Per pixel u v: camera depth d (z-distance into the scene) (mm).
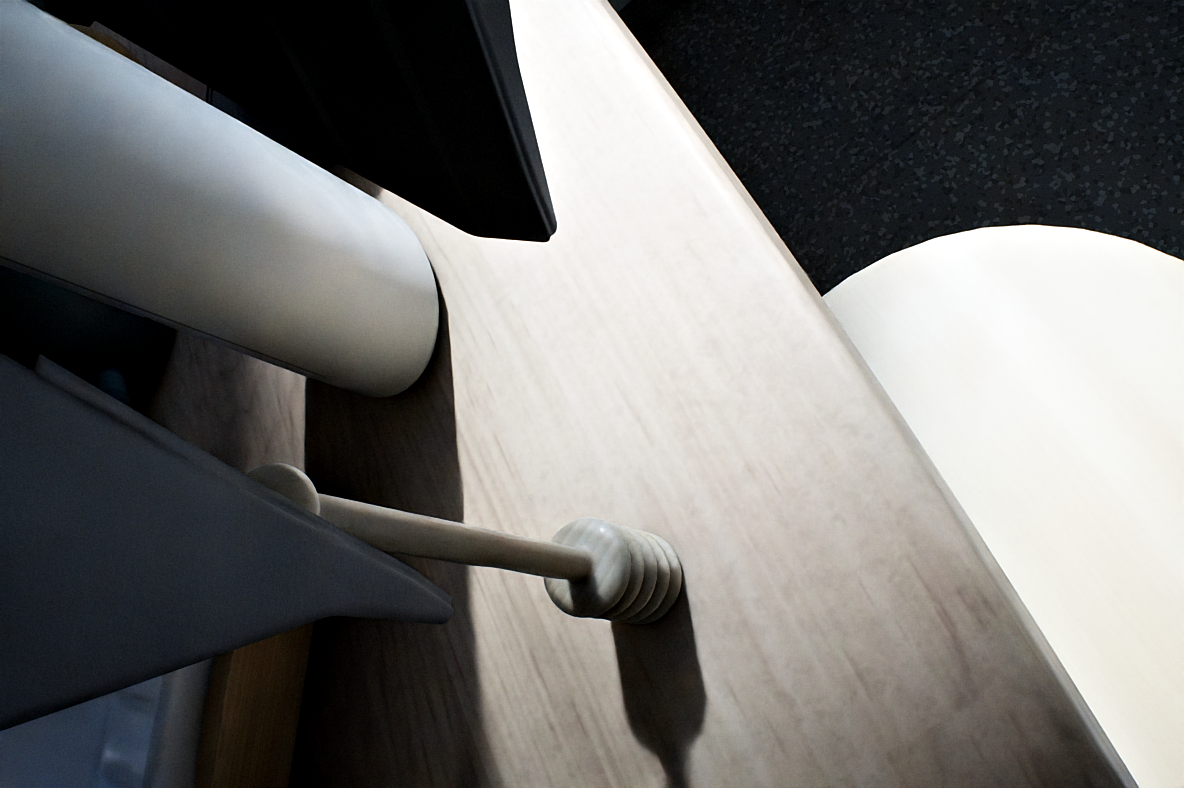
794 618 197
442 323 274
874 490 195
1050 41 954
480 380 260
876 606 188
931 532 186
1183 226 838
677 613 211
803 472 204
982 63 992
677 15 1243
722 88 1172
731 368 220
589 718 216
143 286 201
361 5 96
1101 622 414
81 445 51
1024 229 483
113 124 190
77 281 195
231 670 230
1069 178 910
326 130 117
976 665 174
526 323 257
